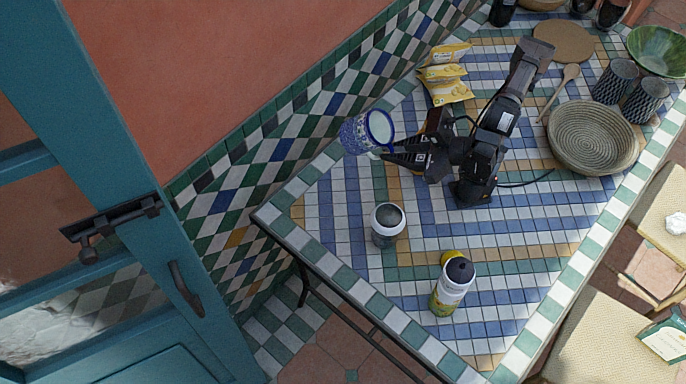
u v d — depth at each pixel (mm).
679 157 2320
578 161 1362
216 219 1247
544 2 1596
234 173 1185
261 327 1871
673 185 1716
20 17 390
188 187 1071
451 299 1047
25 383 907
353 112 1512
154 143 916
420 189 1316
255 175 1270
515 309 1162
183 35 817
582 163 1359
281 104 1168
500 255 1229
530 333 1134
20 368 882
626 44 1492
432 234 1252
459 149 1025
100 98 488
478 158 955
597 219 1288
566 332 1450
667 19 2801
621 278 1846
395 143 1128
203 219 1198
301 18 1042
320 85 1258
